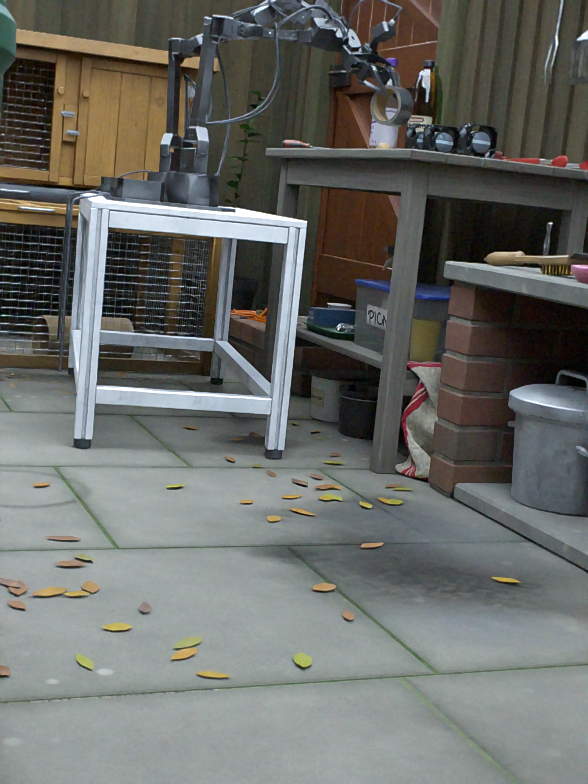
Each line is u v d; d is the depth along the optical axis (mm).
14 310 4692
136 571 1891
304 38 2916
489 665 1647
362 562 2061
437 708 1491
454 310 2583
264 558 2027
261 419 3272
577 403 2334
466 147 2774
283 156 3275
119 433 2904
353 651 1648
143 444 2810
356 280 3118
